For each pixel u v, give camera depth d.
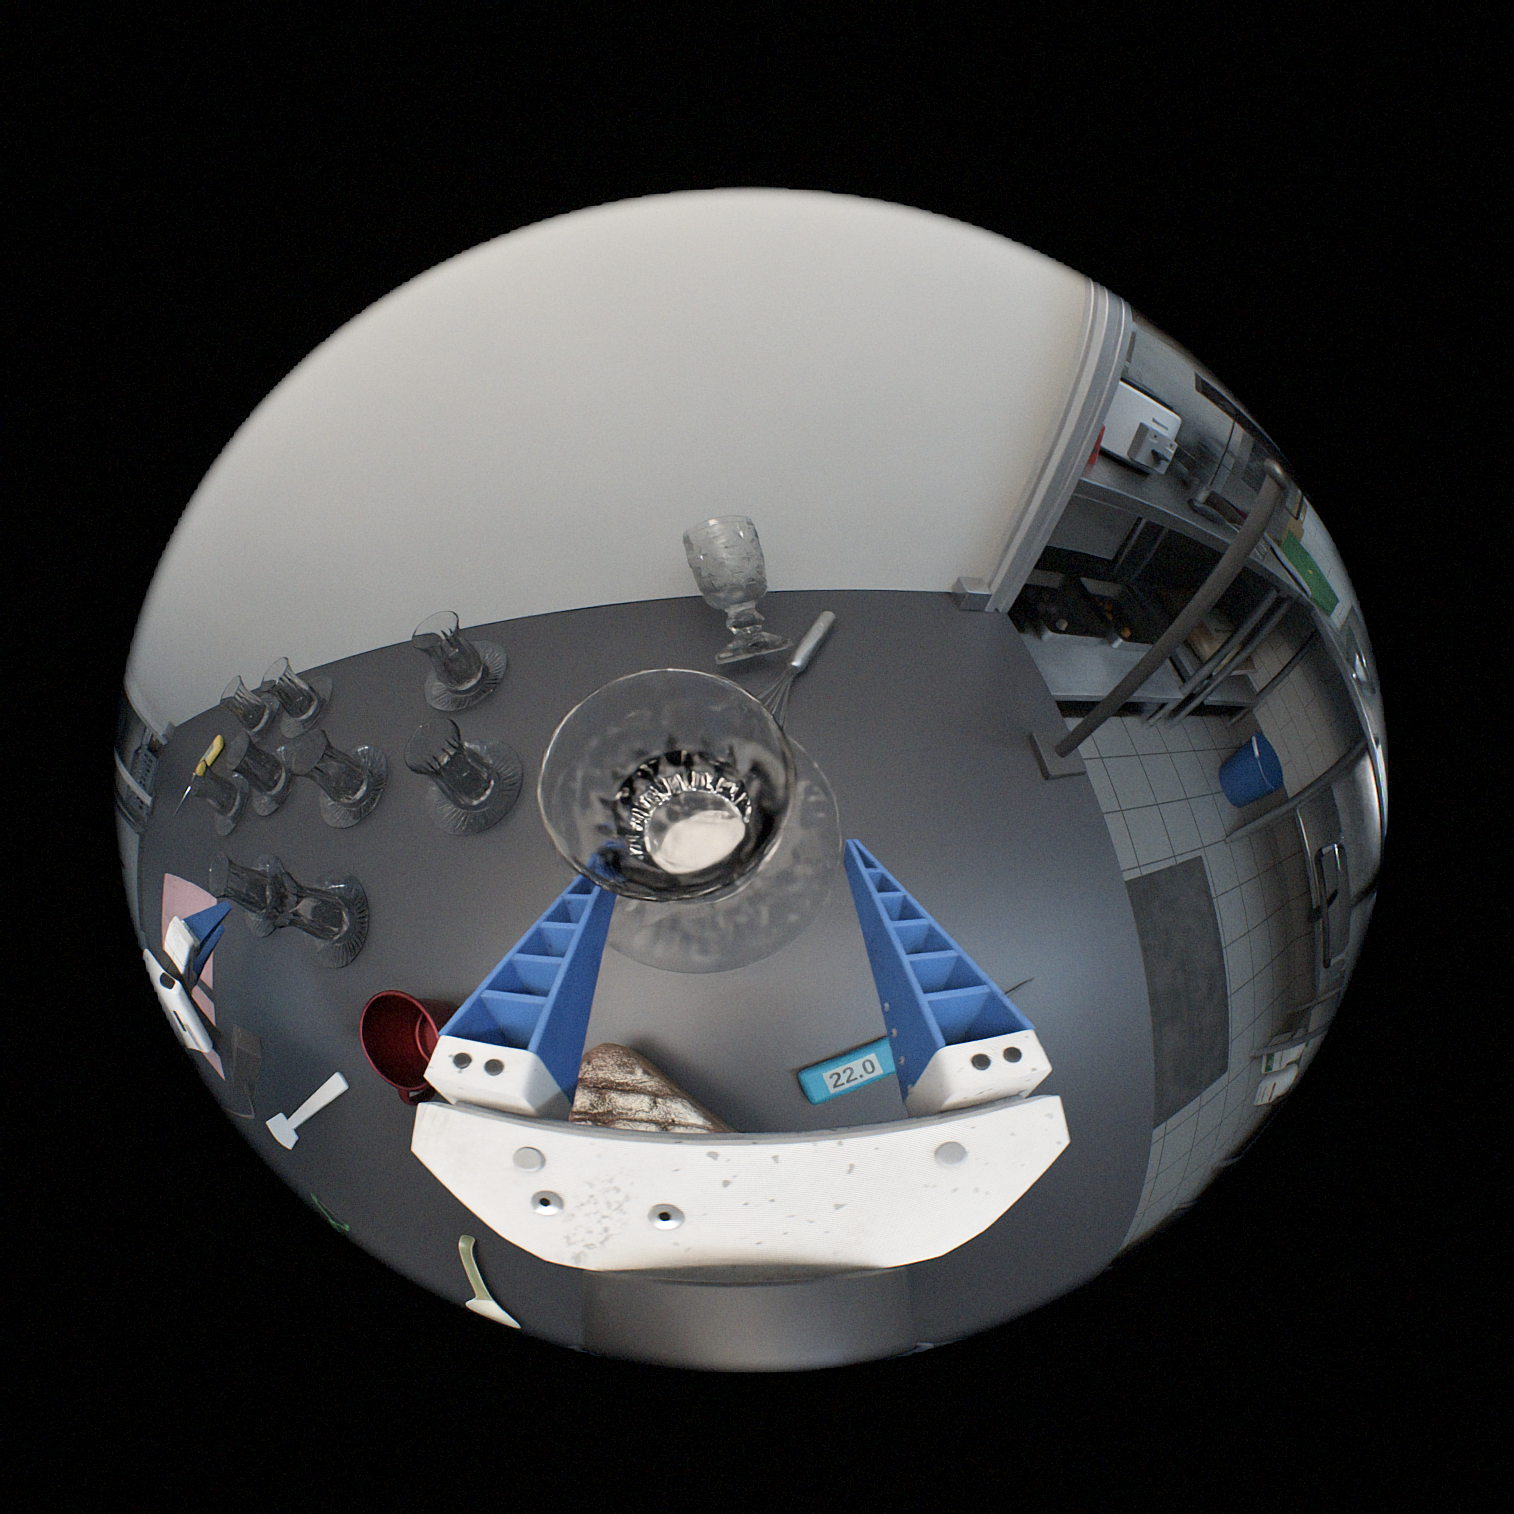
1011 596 0.566
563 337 0.246
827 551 0.534
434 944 0.376
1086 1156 0.279
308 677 0.527
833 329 0.269
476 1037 0.092
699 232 0.152
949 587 0.600
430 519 0.393
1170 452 0.485
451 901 0.397
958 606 0.593
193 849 0.379
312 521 0.324
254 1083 0.164
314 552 0.364
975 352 0.276
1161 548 1.340
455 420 0.294
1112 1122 0.295
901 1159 0.060
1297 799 0.820
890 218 0.114
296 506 0.293
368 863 0.407
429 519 0.392
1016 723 0.509
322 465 0.266
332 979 0.344
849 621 0.570
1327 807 0.861
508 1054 0.080
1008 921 0.405
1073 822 0.453
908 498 0.462
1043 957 0.387
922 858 0.433
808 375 0.319
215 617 0.351
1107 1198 0.240
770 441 0.389
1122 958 0.382
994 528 0.500
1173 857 1.173
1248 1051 0.797
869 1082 0.325
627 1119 0.244
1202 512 0.548
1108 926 0.399
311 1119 0.251
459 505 0.389
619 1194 0.054
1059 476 0.377
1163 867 1.158
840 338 0.278
